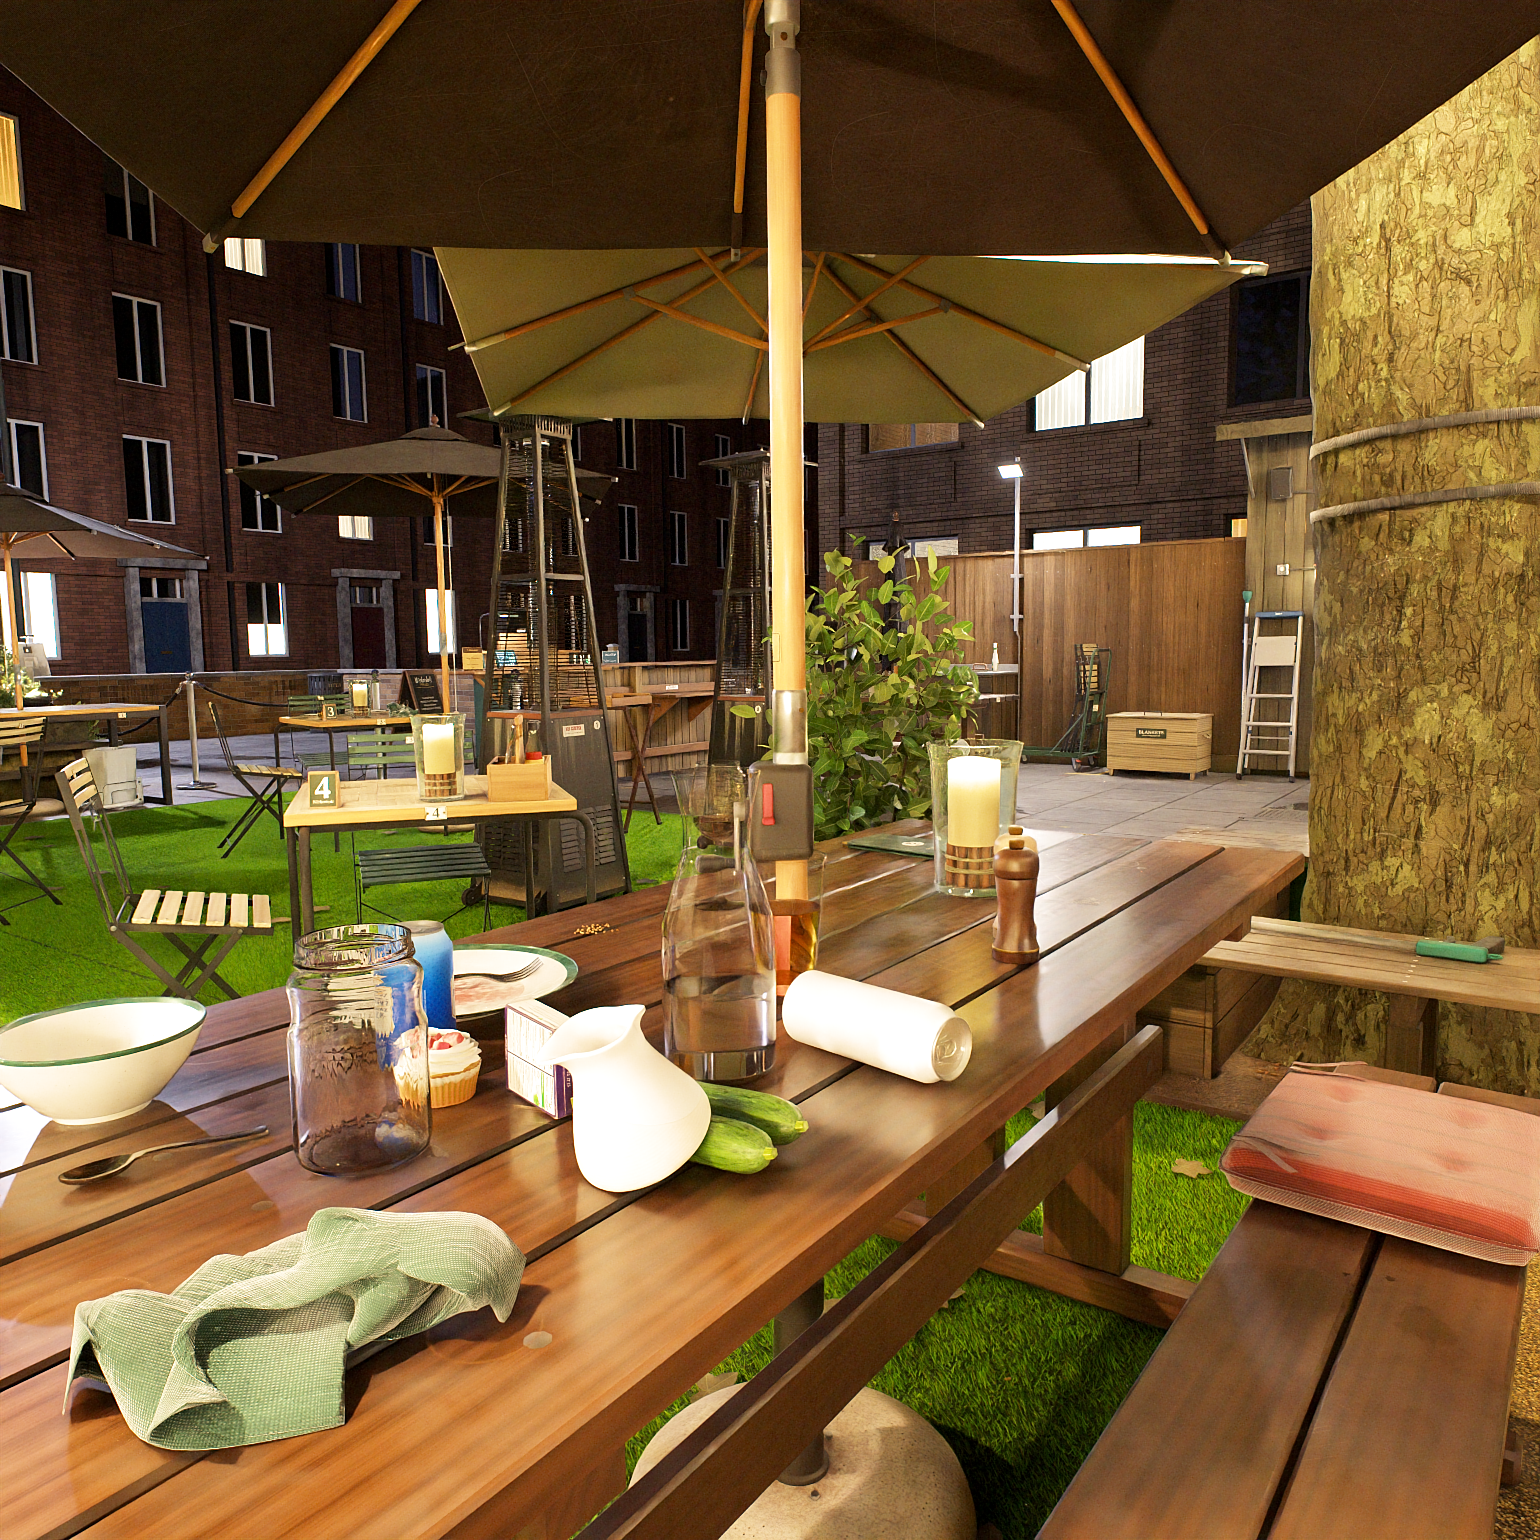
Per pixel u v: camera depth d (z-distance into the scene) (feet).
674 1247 2.278
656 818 23.874
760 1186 2.532
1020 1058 3.294
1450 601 8.697
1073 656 34.435
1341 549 9.320
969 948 4.497
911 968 4.229
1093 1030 3.645
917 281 11.928
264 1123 2.903
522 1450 1.705
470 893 16.410
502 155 6.516
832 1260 2.379
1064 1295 6.430
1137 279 10.187
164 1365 1.793
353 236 7.099
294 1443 1.727
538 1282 2.158
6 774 28.149
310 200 6.818
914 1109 2.941
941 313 12.488
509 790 9.527
